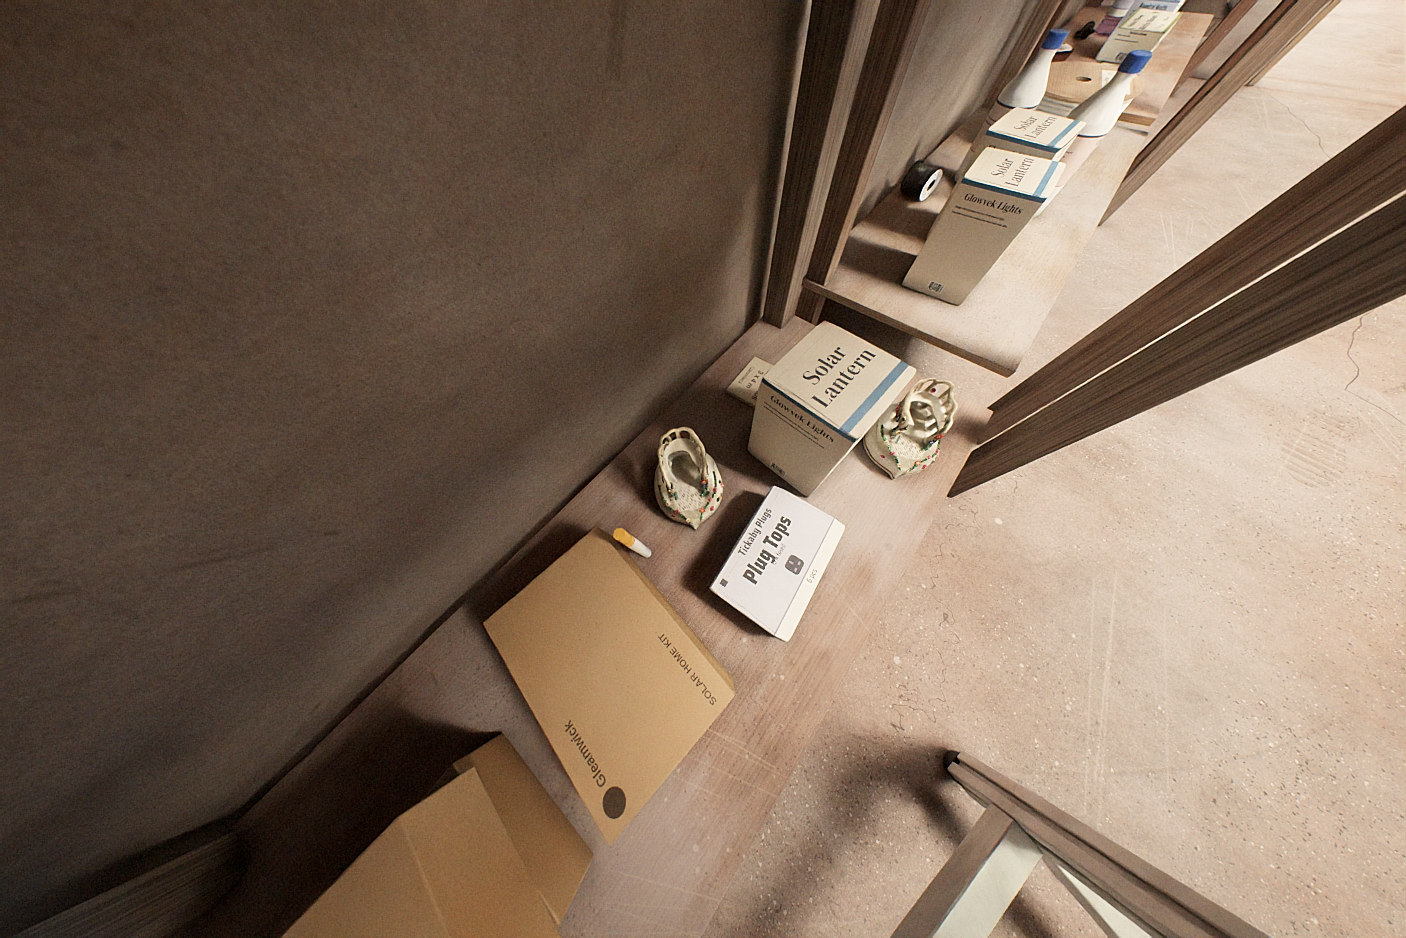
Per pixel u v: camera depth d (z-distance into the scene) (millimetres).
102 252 138
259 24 136
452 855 236
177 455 187
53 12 109
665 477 412
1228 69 760
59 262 133
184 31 126
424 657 411
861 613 407
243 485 216
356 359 223
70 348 145
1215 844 439
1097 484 664
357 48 156
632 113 268
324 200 174
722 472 503
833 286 679
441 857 230
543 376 352
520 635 347
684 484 456
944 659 547
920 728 508
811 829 465
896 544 442
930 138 893
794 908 433
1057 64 831
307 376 209
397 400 257
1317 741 478
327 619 322
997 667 538
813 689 375
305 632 312
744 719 366
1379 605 548
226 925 317
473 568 450
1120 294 896
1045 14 836
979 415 524
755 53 323
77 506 170
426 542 361
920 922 345
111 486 175
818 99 350
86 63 117
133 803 282
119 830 286
